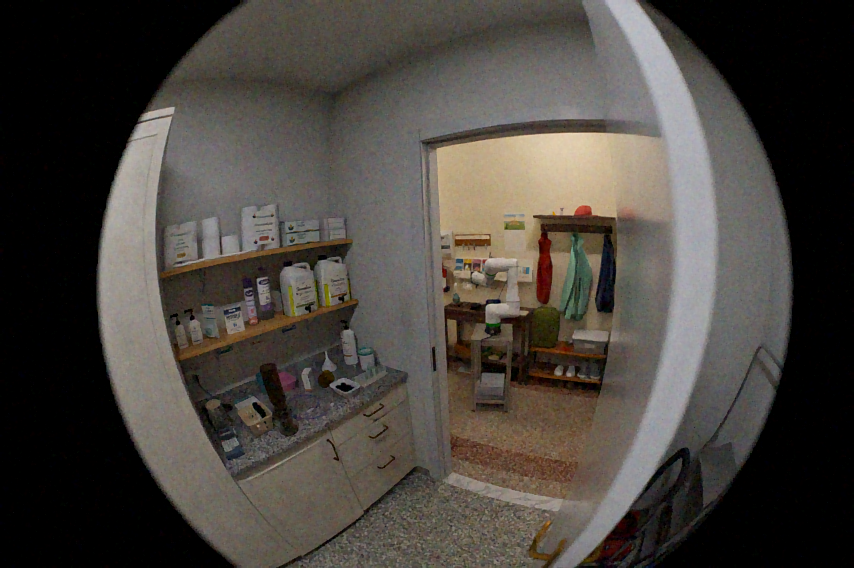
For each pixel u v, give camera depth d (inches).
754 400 17.67
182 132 27.79
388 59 48.53
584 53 30.44
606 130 32.82
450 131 46.98
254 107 42.65
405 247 57.45
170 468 14.42
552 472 64.93
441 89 46.19
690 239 5.76
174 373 20.59
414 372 62.79
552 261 115.70
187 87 22.97
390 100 52.60
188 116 27.48
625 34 4.68
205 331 40.79
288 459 35.80
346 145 61.51
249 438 34.30
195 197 36.00
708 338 29.40
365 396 53.03
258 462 29.78
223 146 39.01
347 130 60.61
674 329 6.47
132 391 12.54
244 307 49.79
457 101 45.25
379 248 61.16
